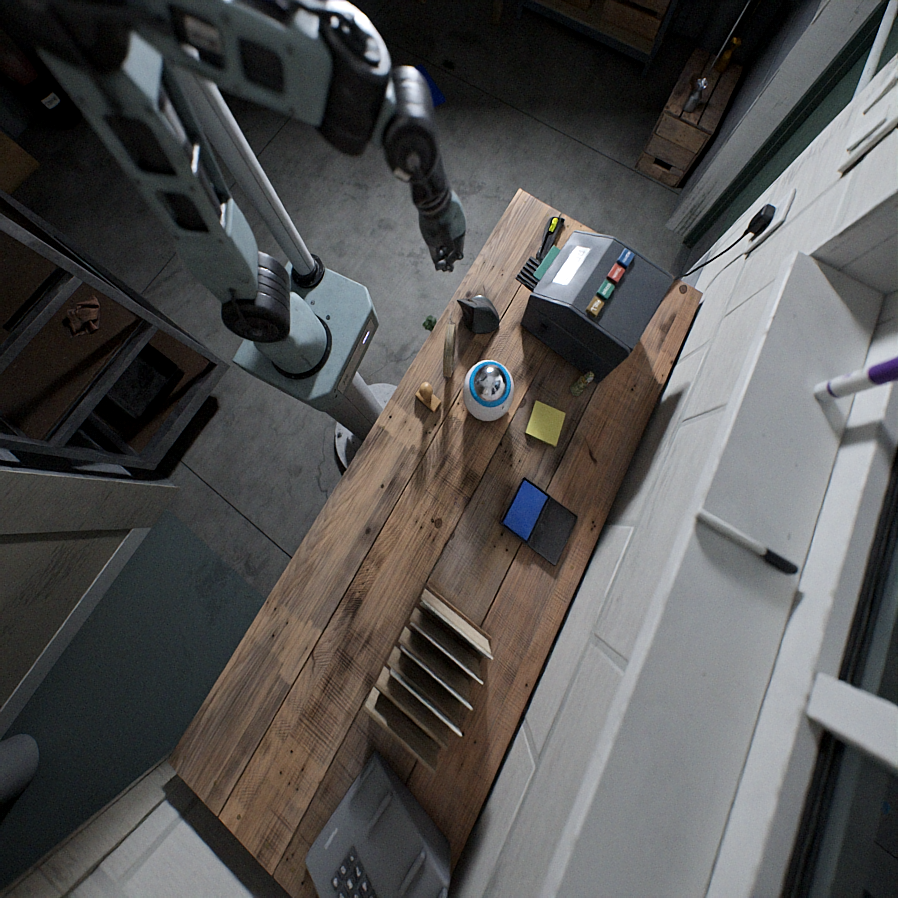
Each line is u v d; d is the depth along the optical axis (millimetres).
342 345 762
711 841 339
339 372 749
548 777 459
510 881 429
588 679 483
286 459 1626
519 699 604
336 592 649
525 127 2073
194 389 1473
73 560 1305
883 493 379
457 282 1832
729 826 341
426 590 633
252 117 2131
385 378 1713
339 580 654
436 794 574
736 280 681
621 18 2044
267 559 1523
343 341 765
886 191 409
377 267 1863
